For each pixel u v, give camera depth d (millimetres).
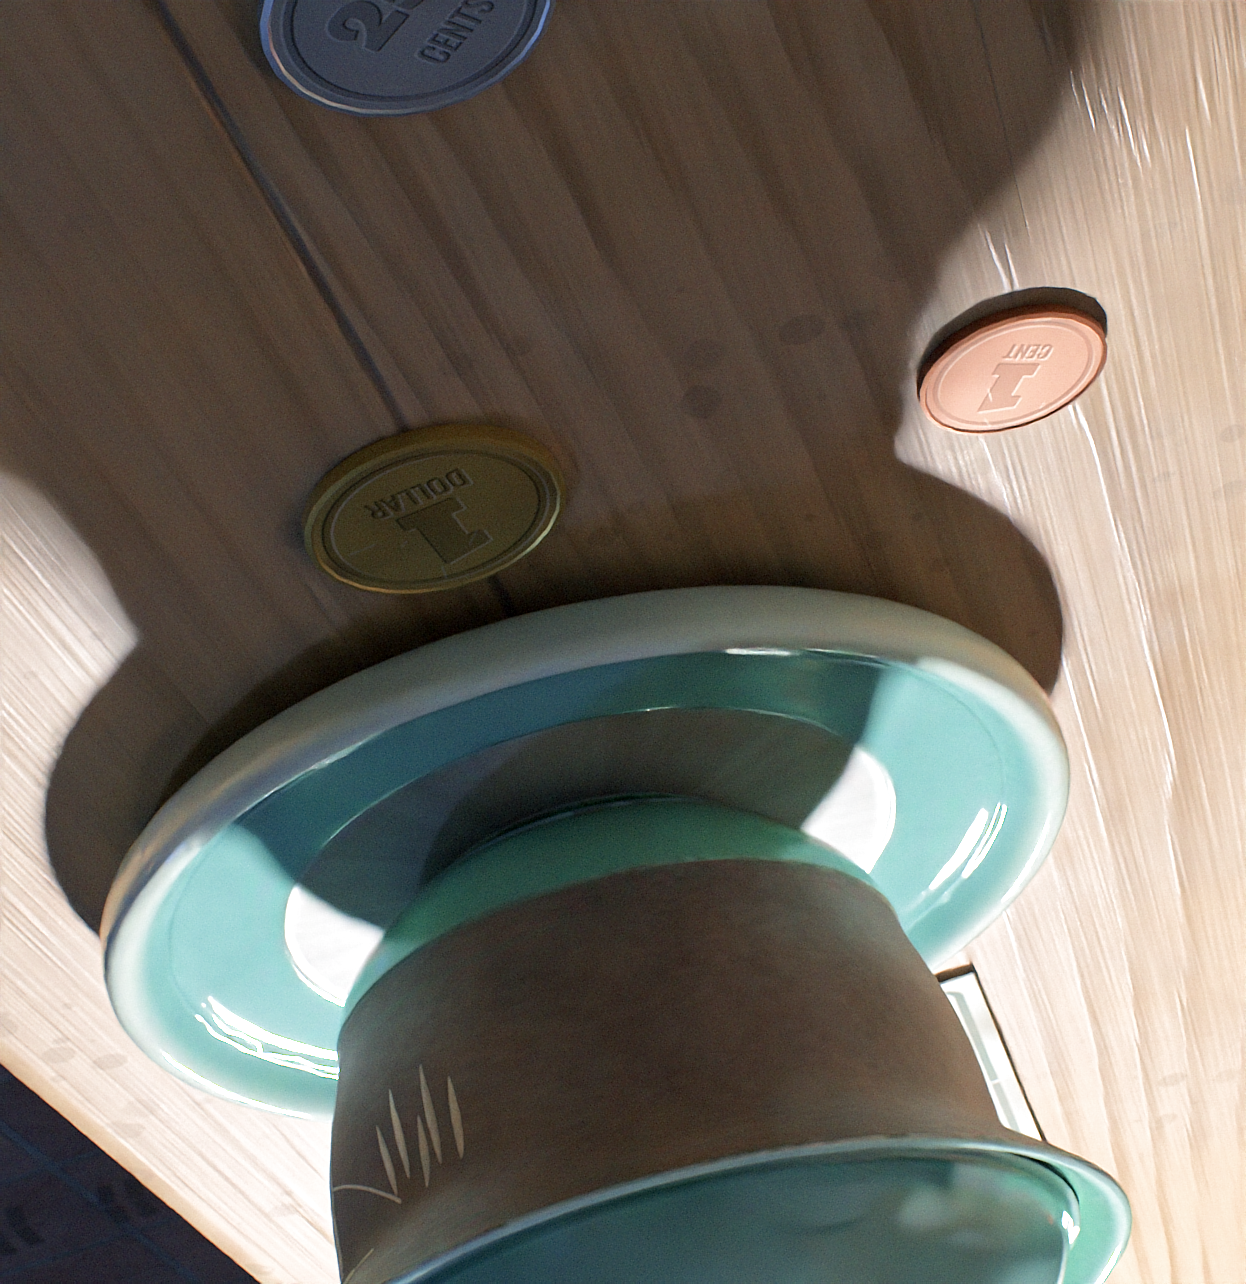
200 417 299
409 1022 342
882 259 302
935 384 319
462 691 328
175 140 266
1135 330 321
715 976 331
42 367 287
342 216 279
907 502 339
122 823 359
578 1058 327
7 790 347
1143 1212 549
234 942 373
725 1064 325
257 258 281
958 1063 344
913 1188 320
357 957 384
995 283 309
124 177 268
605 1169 312
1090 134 293
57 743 342
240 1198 456
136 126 263
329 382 299
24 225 271
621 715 349
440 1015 338
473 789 356
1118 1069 490
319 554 319
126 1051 408
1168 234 309
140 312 284
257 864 358
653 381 310
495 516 320
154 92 261
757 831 351
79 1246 2364
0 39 252
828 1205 316
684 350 307
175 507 310
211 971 378
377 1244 334
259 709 345
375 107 266
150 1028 377
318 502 311
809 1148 309
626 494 326
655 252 293
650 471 323
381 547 320
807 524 338
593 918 338
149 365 290
